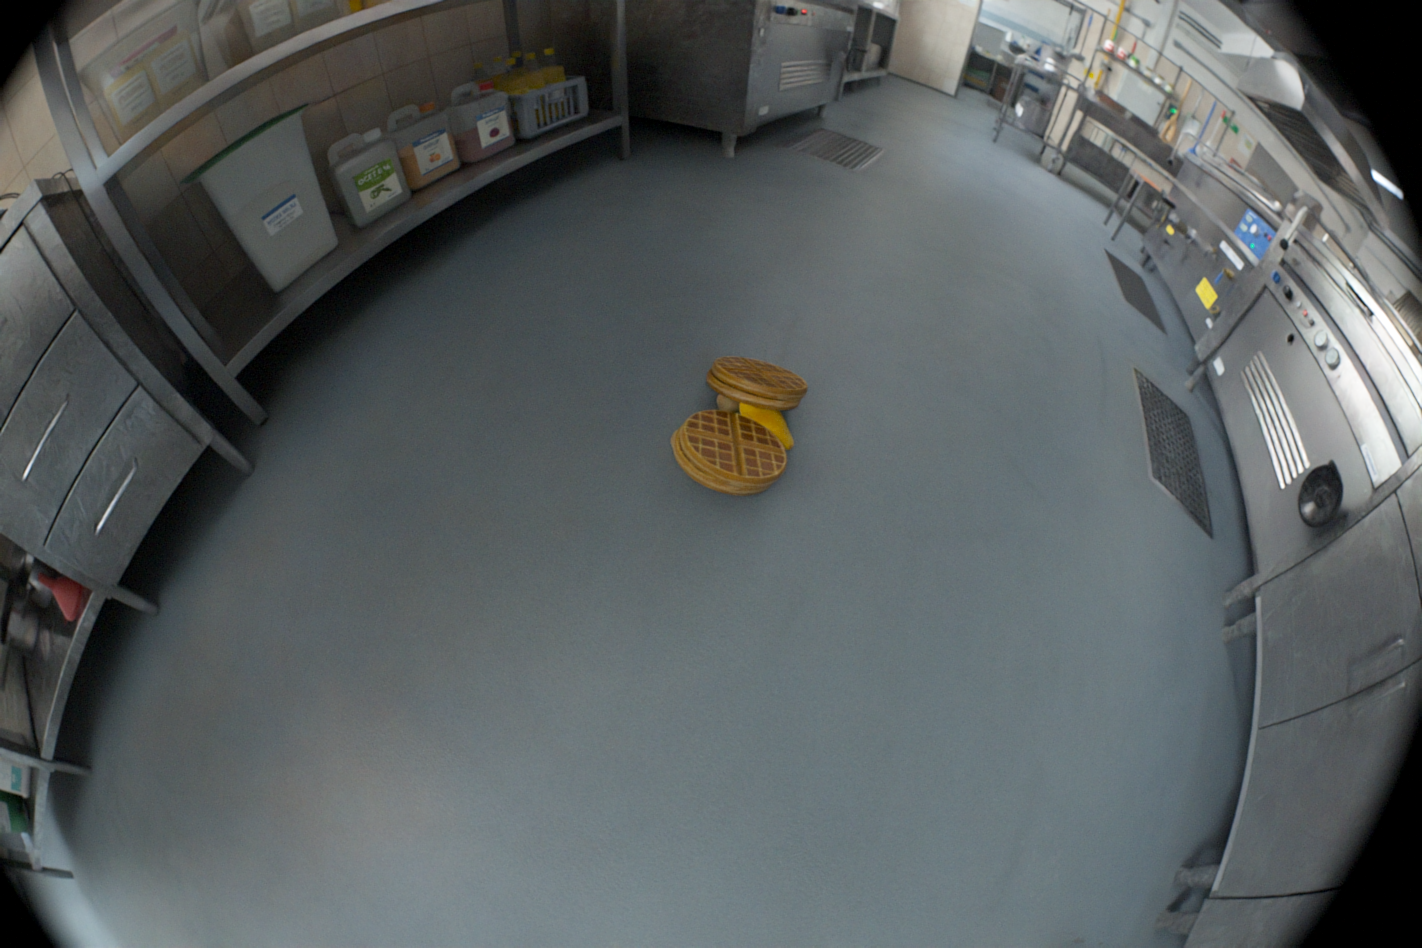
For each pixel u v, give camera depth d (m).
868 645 0.621
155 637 0.516
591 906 0.422
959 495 0.755
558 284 1.030
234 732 0.468
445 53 1.100
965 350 0.963
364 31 0.592
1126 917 0.260
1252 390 0.596
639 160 1.466
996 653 0.603
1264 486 0.502
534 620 0.634
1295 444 0.384
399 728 0.532
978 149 2.163
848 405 0.852
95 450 0.331
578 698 0.579
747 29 0.993
